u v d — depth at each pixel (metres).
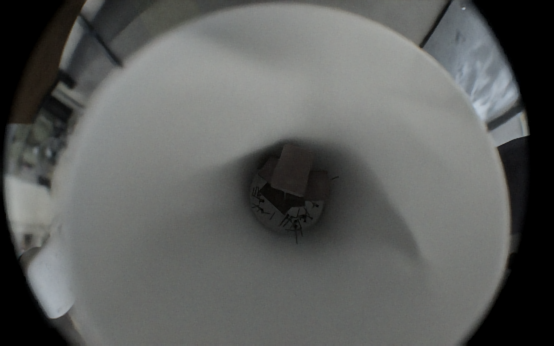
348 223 0.204
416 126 0.091
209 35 0.066
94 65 0.135
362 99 0.138
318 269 0.135
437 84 0.050
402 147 0.117
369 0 0.054
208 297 0.052
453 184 0.052
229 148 0.186
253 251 0.152
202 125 0.116
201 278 0.061
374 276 0.082
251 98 0.155
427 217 0.072
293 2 0.087
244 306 0.060
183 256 0.062
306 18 0.076
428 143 0.081
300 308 0.071
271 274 0.117
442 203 0.060
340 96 0.156
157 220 0.059
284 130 0.262
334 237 0.205
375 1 0.051
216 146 0.152
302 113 0.213
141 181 0.055
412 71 0.067
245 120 0.181
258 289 0.085
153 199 0.061
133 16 0.074
